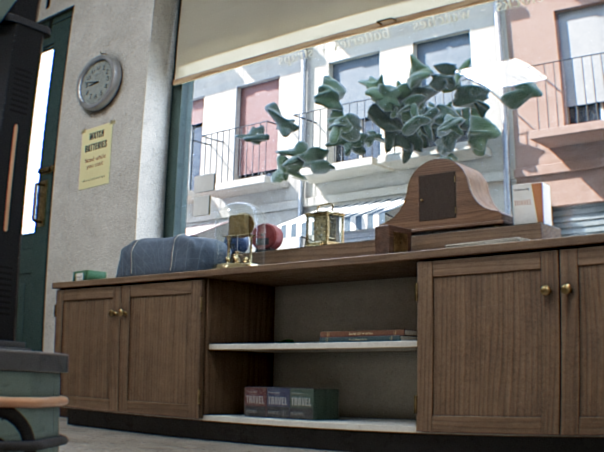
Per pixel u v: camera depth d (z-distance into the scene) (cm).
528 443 201.4
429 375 215.2
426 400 214.4
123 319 290.9
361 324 270.1
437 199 252.9
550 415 193.2
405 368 257.5
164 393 273.6
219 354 271.1
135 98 360.9
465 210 246.9
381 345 229.1
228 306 276.6
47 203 393.0
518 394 199.8
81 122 382.9
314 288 283.9
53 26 419.3
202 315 268.7
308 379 279.2
